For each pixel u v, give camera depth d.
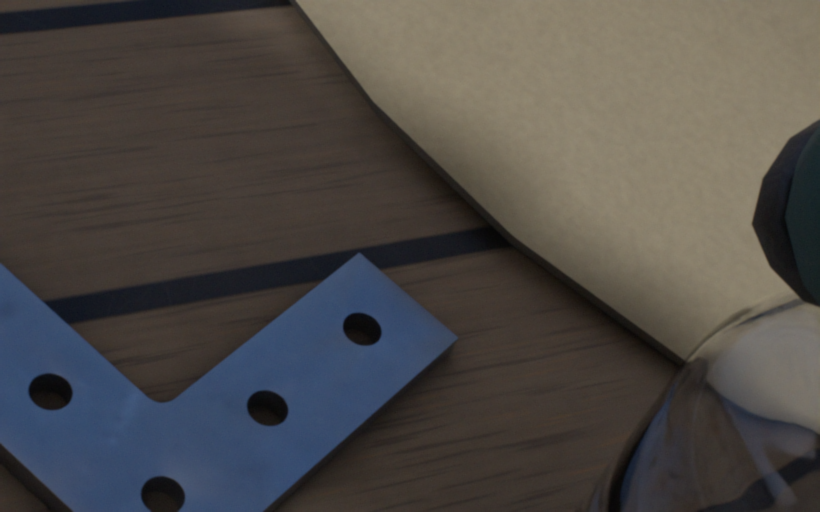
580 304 0.278
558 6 0.301
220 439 0.240
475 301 0.272
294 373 0.249
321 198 0.275
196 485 0.235
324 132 0.283
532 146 0.285
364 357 0.255
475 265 0.276
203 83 0.282
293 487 0.240
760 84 0.300
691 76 0.298
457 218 0.281
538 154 0.285
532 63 0.294
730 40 0.304
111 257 0.257
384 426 0.254
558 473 0.258
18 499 0.231
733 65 0.301
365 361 0.254
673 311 0.275
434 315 0.268
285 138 0.280
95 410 0.237
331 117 0.285
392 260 0.272
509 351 0.268
